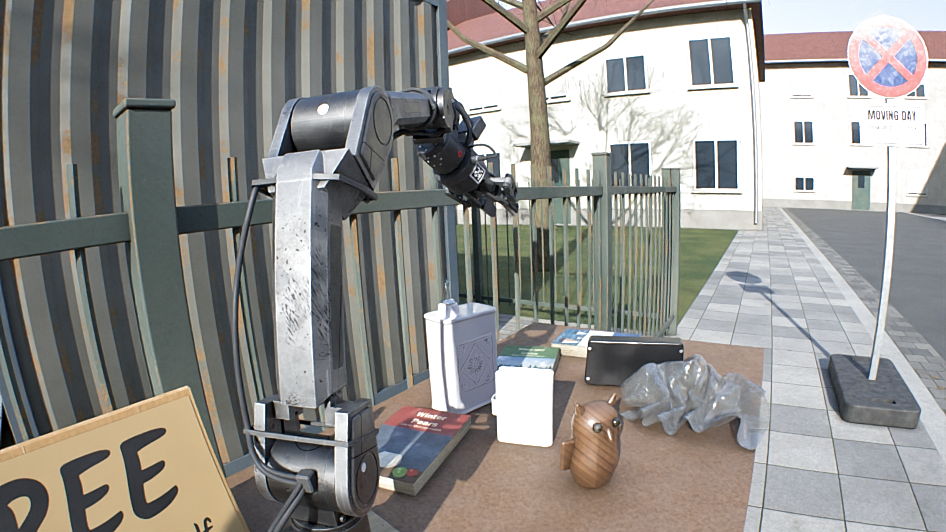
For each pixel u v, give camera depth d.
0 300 0.917
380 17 2.104
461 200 0.825
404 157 2.345
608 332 0.997
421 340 2.546
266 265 1.744
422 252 2.539
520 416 0.599
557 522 0.440
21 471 0.236
